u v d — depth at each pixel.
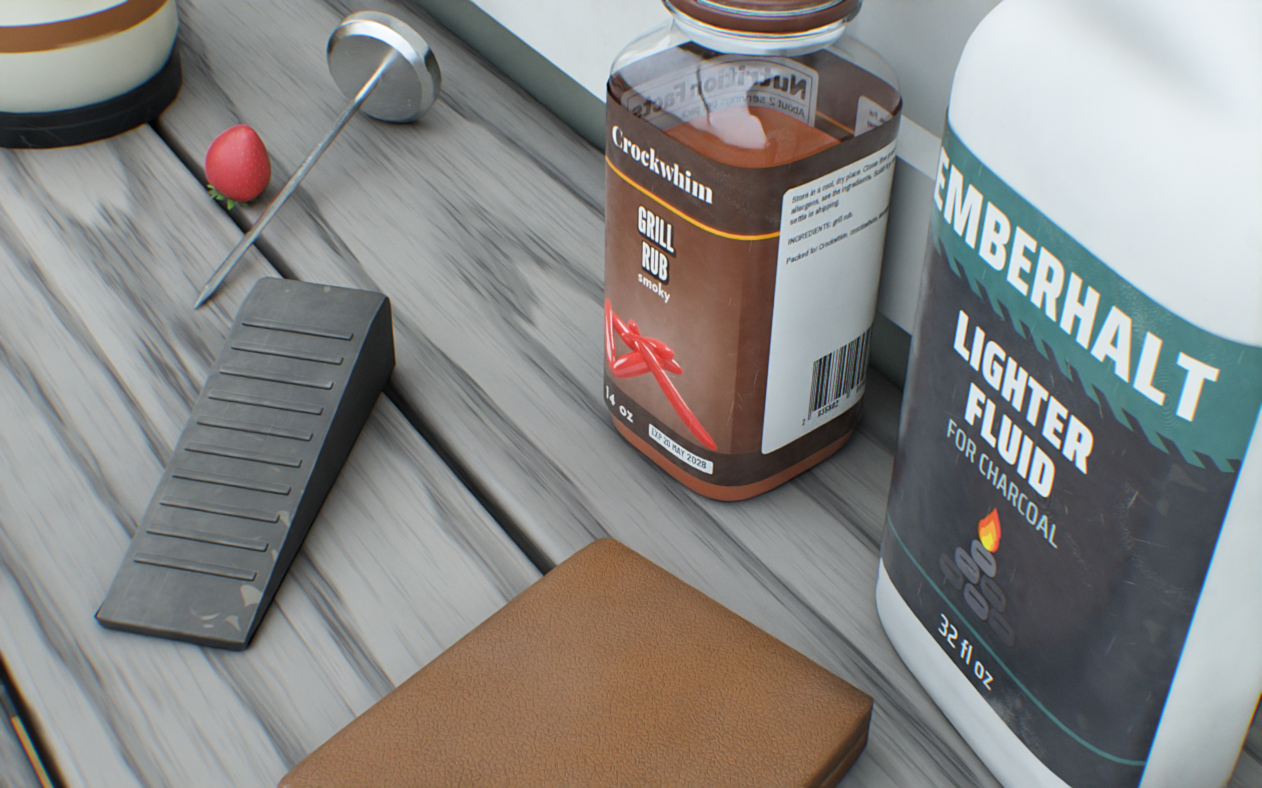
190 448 0.463
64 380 0.514
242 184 0.581
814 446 0.479
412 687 0.395
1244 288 0.285
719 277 0.427
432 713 0.389
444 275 0.563
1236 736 0.369
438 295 0.554
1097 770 0.363
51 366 0.520
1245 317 0.288
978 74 0.334
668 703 0.393
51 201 0.594
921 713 0.418
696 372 0.449
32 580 0.447
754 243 0.419
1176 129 0.291
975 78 0.335
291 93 0.660
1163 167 0.293
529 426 0.502
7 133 0.617
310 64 0.679
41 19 0.590
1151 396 0.309
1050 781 0.377
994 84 0.329
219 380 0.478
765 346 0.440
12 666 0.425
